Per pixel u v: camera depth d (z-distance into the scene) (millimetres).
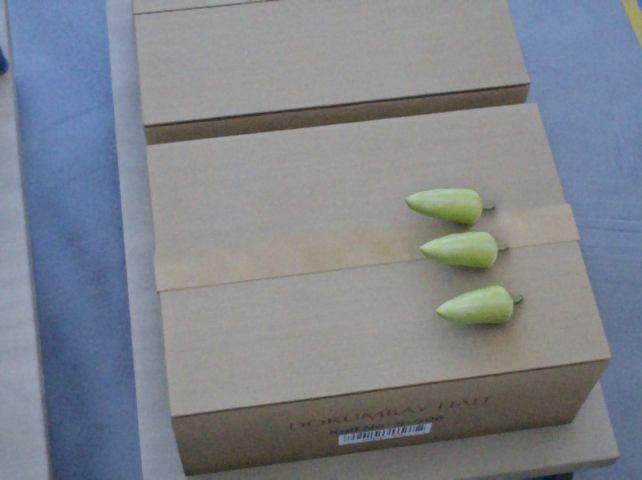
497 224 1310
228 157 1346
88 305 1685
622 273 1731
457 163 1349
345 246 1291
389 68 1414
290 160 1346
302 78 1404
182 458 1313
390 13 1456
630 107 1880
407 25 1448
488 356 1231
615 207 1787
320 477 1377
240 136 1361
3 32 1691
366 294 1264
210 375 1213
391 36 1439
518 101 1442
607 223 1773
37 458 1381
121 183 1571
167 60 1413
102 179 1790
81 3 1959
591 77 1908
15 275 1499
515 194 1331
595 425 1417
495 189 1333
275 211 1312
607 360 1243
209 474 1376
